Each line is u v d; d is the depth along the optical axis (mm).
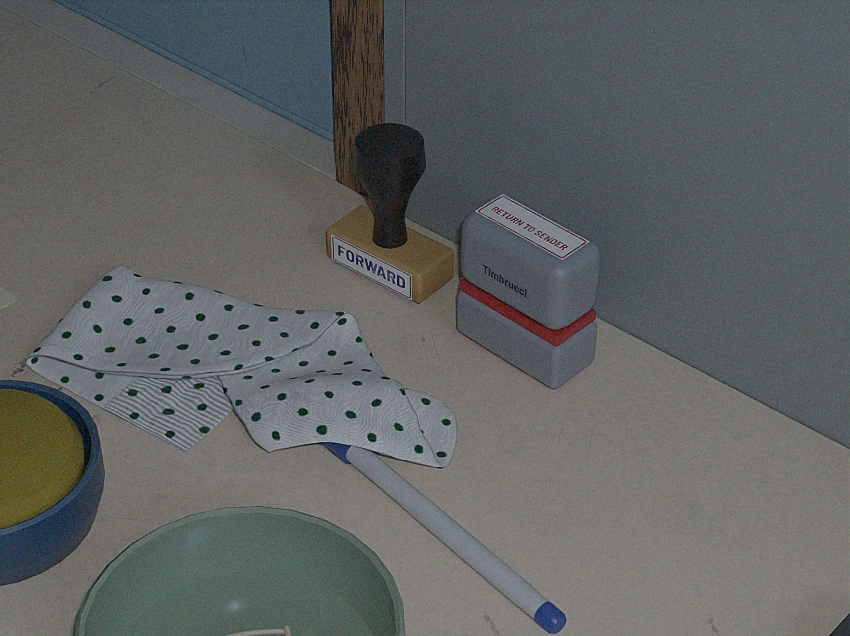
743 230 625
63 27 881
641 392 664
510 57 662
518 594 573
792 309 627
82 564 592
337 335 685
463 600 581
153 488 621
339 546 570
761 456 637
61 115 816
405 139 676
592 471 630
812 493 622
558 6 632
